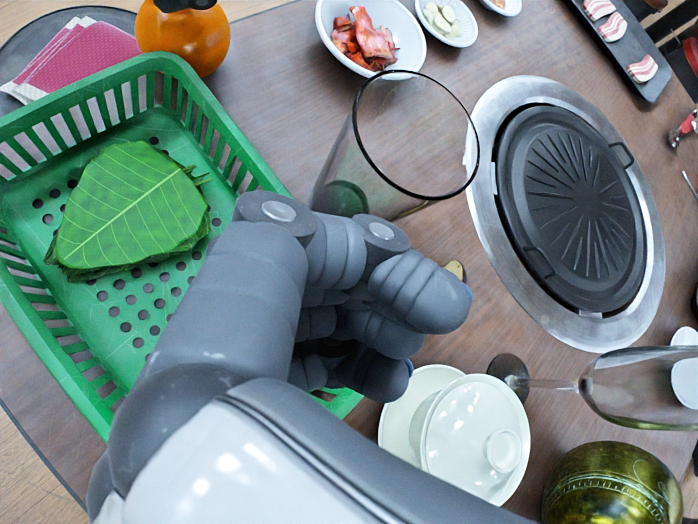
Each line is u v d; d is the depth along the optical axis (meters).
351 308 0.131
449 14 0.473
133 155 0.275
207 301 0.058
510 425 0.273
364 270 0.101
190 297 0.060
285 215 0.088
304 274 0.081
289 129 0.364
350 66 0.364
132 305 0.274
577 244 0.473
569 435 0.401
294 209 0.093
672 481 0.286
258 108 0.357
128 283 0.277
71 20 0.569
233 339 0.053
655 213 0.575
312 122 0.376
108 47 0.570
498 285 0.413
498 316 0.403
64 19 0.567
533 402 0.393
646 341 0.492
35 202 0.266
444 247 0.398
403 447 0.315
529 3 0.594
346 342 0.155
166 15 0.271
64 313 0.248
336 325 0.146
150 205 0.271
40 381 0.241
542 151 0.495
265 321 0.059
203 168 0.319
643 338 0.491
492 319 0.399
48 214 0.268
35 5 0.968
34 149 0.274
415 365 0.352
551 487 0.326
